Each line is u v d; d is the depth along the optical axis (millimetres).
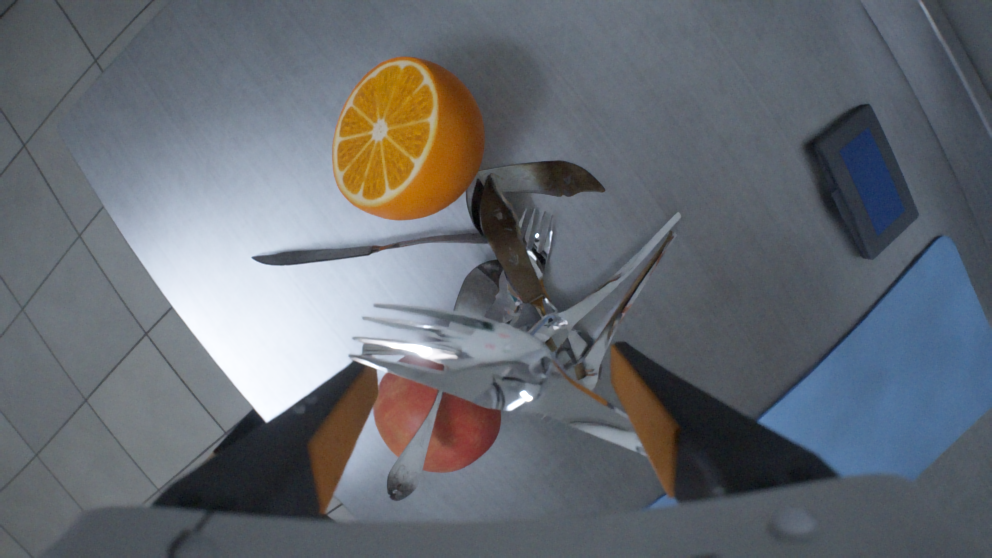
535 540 60
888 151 389
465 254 408
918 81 383
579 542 58
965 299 423
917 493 58
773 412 429
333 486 116
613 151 401
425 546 59
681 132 400
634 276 414
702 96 397
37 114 1226
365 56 387
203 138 391
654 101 397
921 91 387
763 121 400
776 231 412
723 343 423
